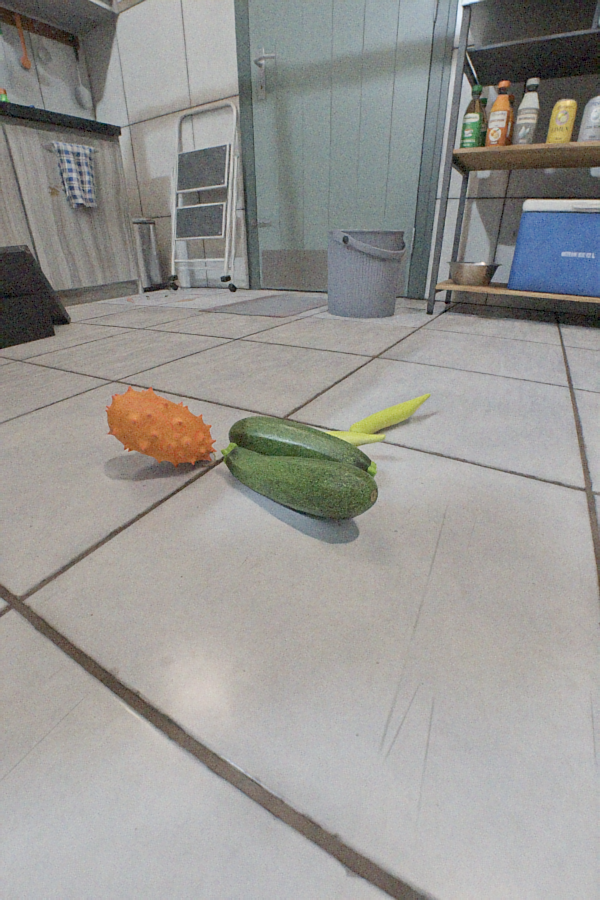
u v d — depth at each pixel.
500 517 0.369
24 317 1.086
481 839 0.163
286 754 0.197
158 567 0.317
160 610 0.280
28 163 1.475
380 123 1.496
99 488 0.420
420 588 0.295
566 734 0.200
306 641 0.257
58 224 1.650
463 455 0.476
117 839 0.164
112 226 1.874
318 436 0.415
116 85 1.994
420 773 0.188
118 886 0.150
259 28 1.534
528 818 0.169
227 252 1.956
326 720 0.212
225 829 0.169
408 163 1.516
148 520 0.371
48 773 0.187
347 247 1.211
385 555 0.327
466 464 0.457
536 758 0.191
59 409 0.628
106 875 0.153
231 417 0.583
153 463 0.467
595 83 1.142
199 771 0.190
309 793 0.181
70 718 0.211
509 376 0.754
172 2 1.652
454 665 0.239
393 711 0.216
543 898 0.145
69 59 1.941
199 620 0.272
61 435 0.540
